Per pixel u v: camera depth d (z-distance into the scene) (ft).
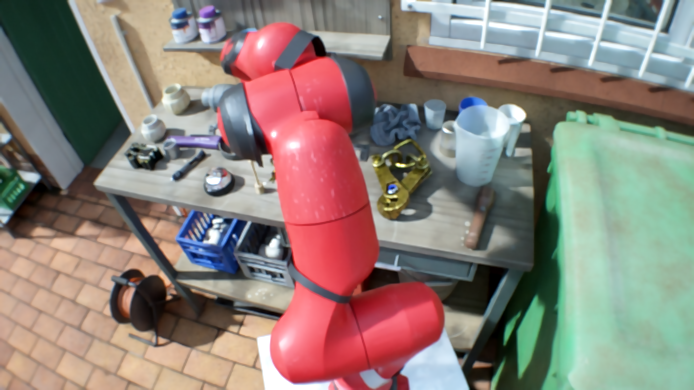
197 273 5.062
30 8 5.875
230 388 5.050
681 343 1.720
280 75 1.731
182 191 3.474
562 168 2.648
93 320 5.763
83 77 7.589
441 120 3.806
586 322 1.904
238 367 5.233
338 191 1.548
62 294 6.089
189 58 4.253
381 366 1.845
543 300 2.884
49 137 7.090
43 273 6.386
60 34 6.734
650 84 3.013
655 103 3.000
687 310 1.827
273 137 1.658
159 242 6.669
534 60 3.256
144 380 5.136
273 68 1.863
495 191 3.215
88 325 5.708
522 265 2.801
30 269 6.458
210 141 3.740
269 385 2.837
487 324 3.671
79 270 6.387
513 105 3.406
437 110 3.904
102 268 6.392
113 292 5.049
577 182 2.494
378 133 3.642
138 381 5.126
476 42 3.304
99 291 6.101
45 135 6.982
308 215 1.563
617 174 2.484
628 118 3.343
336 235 1.581
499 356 4.648
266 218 3.221
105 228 6.954
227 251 4.735
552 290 2.657
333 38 3.453
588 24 2.909
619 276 2.017
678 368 1.638
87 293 6.086
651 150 2.606
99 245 6.712
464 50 3.394
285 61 1.791
